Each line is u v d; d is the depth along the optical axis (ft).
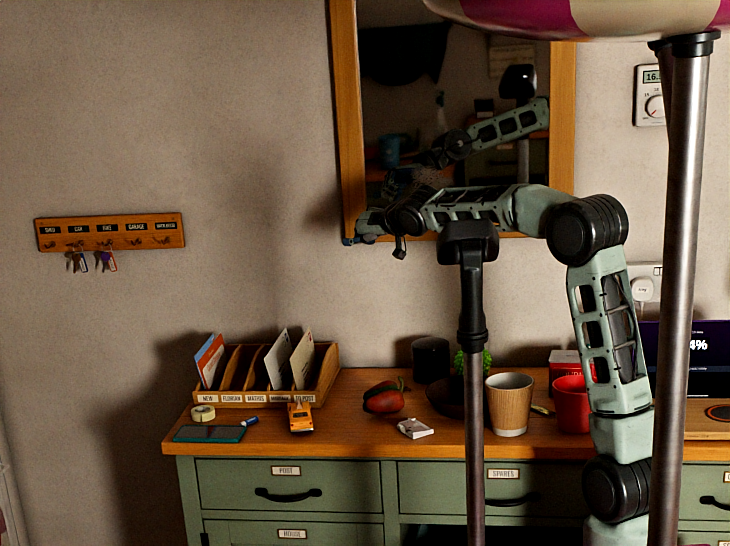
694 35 4.367
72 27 8.992
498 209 7.284
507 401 8.072
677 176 4.642
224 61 8.856
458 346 9.472
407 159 8.848
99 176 9.490
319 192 9.151
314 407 9.007
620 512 7.130
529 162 8.662
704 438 7.873
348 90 8.669
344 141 8.845
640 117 8.323
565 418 8.137
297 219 9.288
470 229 6.216
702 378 8.326
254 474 8.748
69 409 10.554
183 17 8.775
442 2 4.696
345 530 8.796
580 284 6.960
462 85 8.520
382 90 8.660
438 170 8.834
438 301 9.338
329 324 9.632
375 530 8.737
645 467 7.130
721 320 8.189
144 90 9.090
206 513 9.007
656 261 8.806
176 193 9.411
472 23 4.666
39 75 9.220
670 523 5.322
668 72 4.793
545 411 8.501
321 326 9.655
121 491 10.832
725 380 8.293
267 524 8.924
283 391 9.008
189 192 9.384
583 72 8.338
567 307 9.131
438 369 9.151
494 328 9.338
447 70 8.496
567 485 8.228
